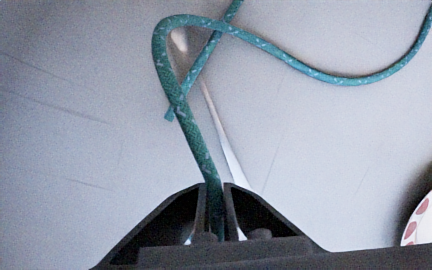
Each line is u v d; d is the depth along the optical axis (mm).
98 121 130
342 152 184
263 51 143
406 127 192
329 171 186
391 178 206
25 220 138
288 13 138
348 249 223
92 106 126
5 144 124
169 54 129
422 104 188
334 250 218
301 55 150
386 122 185
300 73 154
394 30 159
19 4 111
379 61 165
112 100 128
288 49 146
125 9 115
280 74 151
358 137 183
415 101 185
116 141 137
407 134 195
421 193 223
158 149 146
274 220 80
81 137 130
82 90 122
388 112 182
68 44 115
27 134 123
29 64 116
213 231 96
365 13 150
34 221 139
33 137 124
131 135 139
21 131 123
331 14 145
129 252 65
